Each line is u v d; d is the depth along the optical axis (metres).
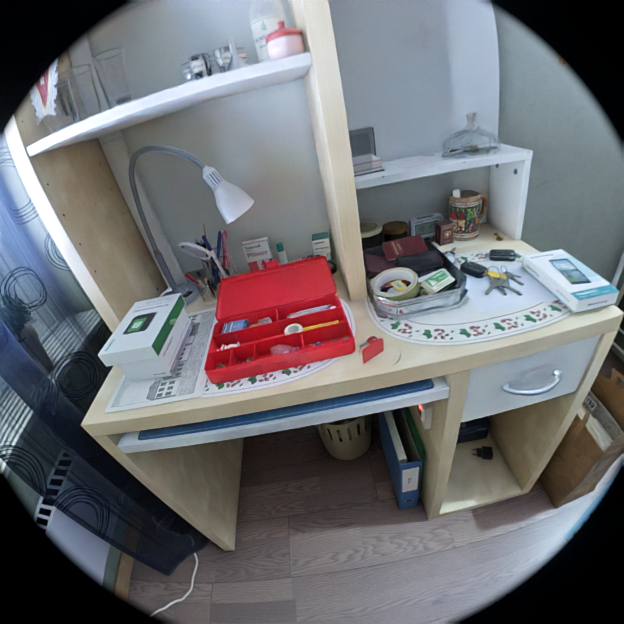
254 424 0.551
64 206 0.546
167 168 0.748
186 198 0.795
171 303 0.636
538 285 0.589
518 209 0.713
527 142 0.800
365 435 1.079
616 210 0.930
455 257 0.713
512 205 0.733
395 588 0.772
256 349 0.568
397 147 0.748
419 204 0.834
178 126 0.697
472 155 0.671
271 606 0.785
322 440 1.143
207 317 0.740
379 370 0.503
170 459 0.735
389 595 0.760
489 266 0.681
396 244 0.755
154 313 0.616
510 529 0.822
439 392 0.533
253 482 1.136
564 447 0.761
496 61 0.640
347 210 0.566
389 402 0.536
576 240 0.989
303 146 0.748
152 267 0.854
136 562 0.930
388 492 1.013
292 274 0.744
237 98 0.677
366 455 1.142
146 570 0.905
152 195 0.781
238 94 0.672
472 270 0.655
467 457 1.017
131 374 0.578
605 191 0.889
